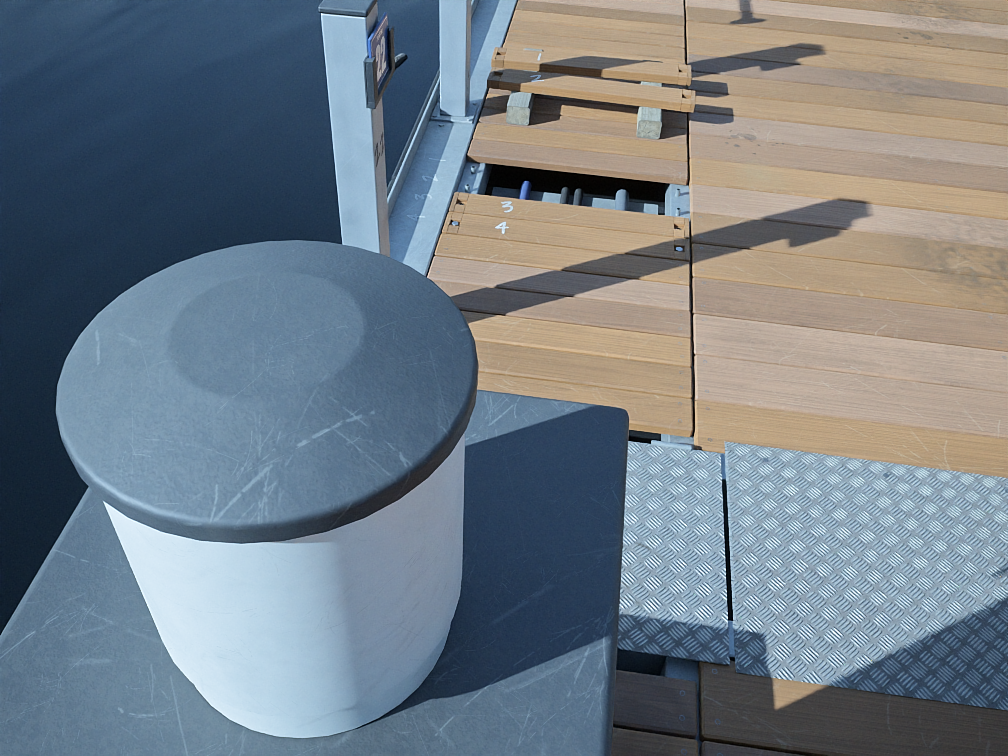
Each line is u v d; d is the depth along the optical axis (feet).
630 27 10.995
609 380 6.490
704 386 6.484
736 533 5.533
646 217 8.019
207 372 0.874
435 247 7.602
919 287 7.440
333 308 0.950
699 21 11.231
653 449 6.000
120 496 0.813
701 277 7.450
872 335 6.967
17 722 1.147
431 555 1.006
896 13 11.726
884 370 6.682
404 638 1.057
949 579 5.344
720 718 4.689
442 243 7.611
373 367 0.900
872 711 4.745
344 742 1.147
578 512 1.427
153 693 1.183
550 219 7.936
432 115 9.140
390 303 0.981
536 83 9.174
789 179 8.581
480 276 7.309
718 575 5.302
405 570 0.970
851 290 7.373
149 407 0.858
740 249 7.725
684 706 4.732
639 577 5.272
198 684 1.091
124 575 1.311
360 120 5.420
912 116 9.627
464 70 8.790
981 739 4.651
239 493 0.809
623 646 4.946
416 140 8.587
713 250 7.698
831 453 6.066
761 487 5.804
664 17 11.259
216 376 0.870
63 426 0.869
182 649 1.039
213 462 0.822
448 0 8.341
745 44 10.779
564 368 6.563
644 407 6.308
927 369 6.709
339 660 1.008
